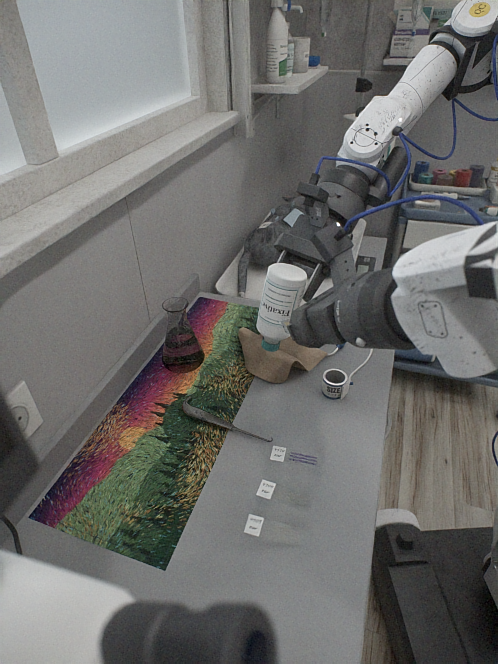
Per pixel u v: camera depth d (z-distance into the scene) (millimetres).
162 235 891
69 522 609
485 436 1814
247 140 1268
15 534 573
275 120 1497
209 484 652
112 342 786
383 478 1668
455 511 1554
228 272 1222
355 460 679
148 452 701
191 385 821
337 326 494
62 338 656
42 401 639
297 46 1254
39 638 184
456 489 1623
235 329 957
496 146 1702
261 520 567
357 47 1666
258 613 165
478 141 1712
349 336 486
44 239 555
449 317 375
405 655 1080
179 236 964
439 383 2067
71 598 196
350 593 528
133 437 726
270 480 655
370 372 837
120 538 589
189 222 999
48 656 179
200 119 1044
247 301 1046
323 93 1791
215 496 636
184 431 733
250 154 1315
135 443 716
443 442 1795
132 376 841
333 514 609
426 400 1983
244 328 881
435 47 698
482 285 326
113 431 737
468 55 685
